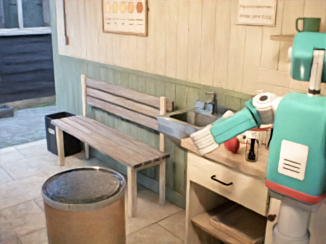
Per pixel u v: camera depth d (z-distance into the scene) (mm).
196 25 2383
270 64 2007
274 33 1951
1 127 4774
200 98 2480
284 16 1886
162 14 2618
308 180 1003
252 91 2137
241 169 1528
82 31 3560
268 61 2014
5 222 2629
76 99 3928
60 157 3566
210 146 1151
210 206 2034
